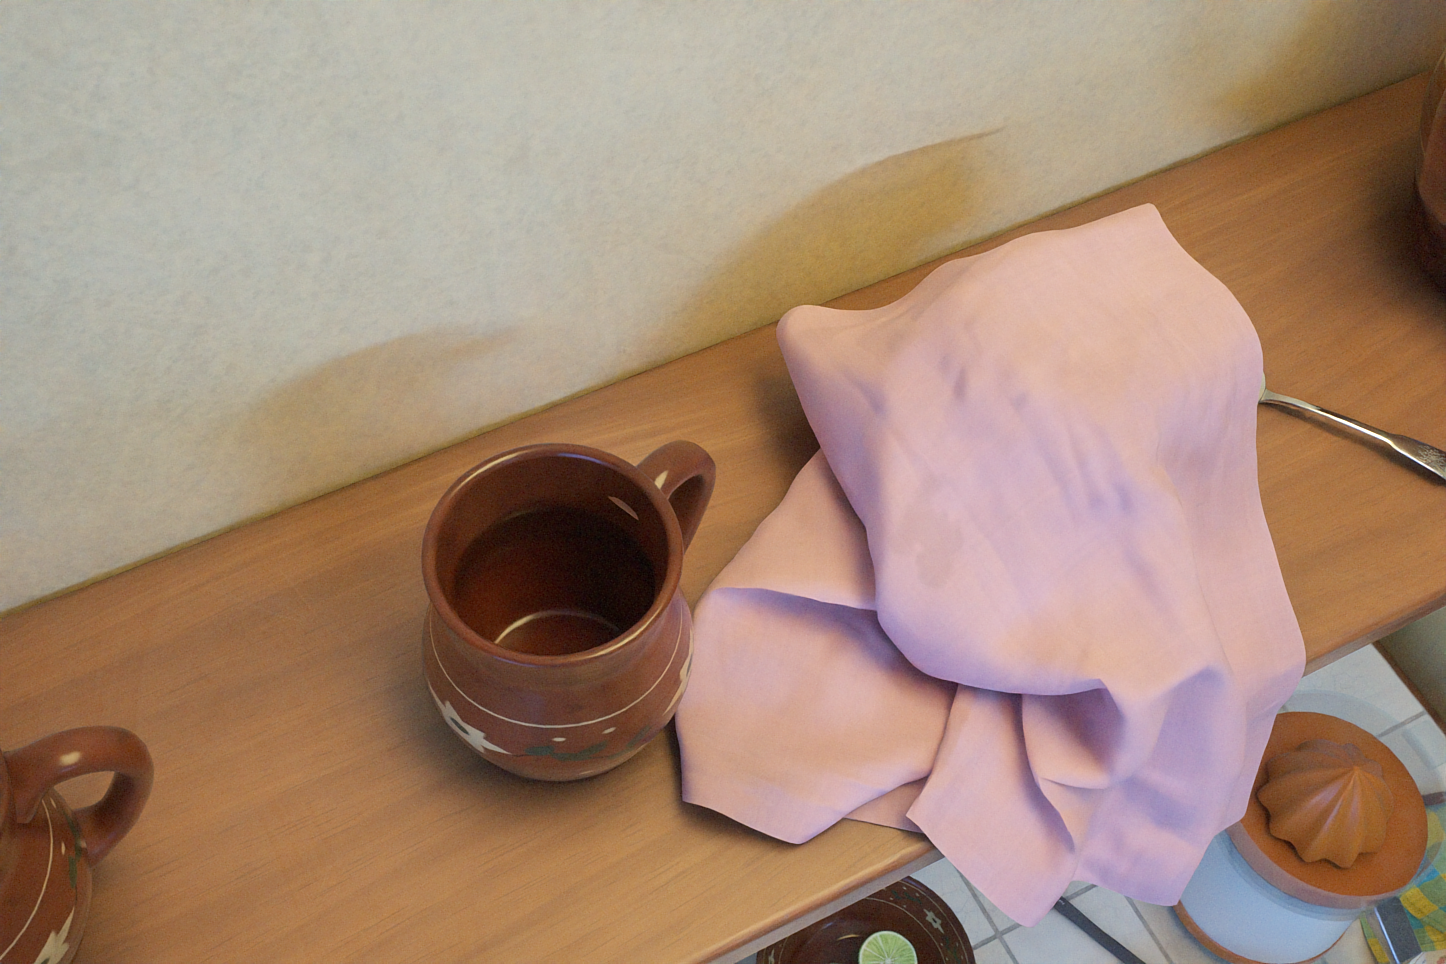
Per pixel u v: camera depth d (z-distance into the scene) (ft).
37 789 1.546
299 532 2.034
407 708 1.916
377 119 1.643
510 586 1.925
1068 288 1.873
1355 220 2.385
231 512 2.027
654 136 1.856
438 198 1.770
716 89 1.844
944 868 4.380
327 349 1.876
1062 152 2.276
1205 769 1.909
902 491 1.839
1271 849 3.886
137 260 1.638
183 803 1.843
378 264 1.806
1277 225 2.373
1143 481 1.801
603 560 1.914
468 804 1.857
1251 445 1.945
